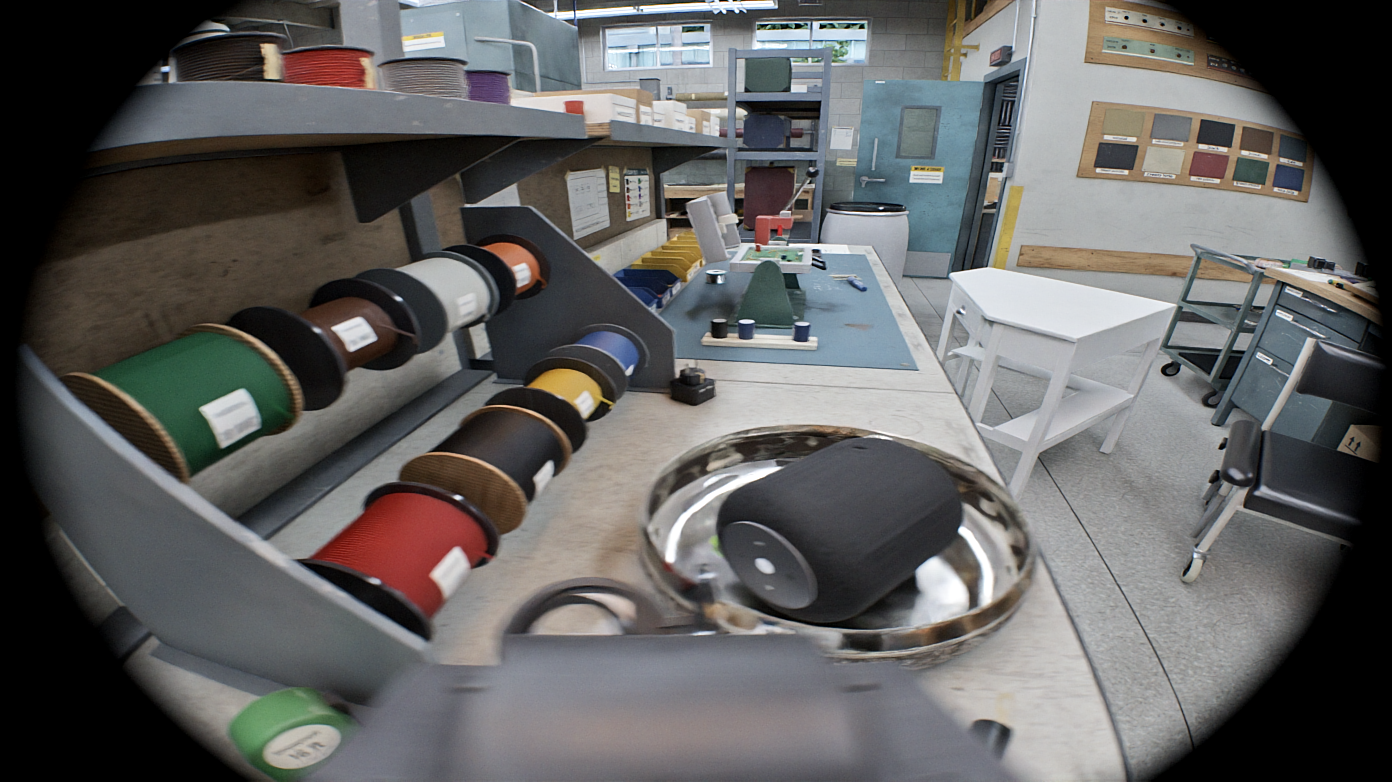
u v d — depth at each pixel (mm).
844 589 366
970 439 707
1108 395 1990
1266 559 1499
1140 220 3596
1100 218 3642
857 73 5687
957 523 433
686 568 490
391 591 322
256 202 566
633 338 782
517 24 1428
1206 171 3313
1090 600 1415
